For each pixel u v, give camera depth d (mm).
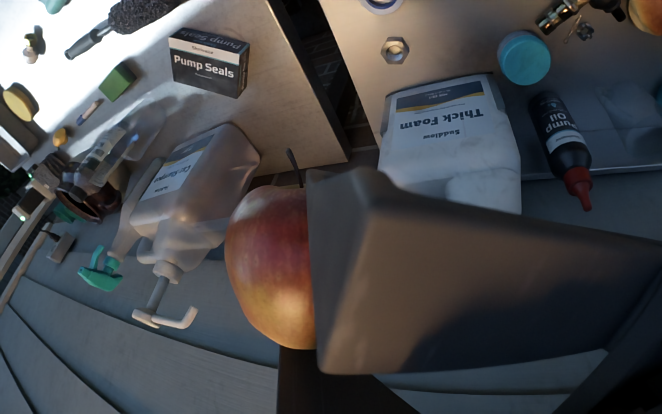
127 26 299
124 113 499
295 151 516
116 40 364
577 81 303
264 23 333
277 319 88
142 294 522
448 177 271
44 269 866
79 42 330
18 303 817
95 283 434
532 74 288
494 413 226
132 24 301
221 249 517
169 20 336
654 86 267
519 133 393
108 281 466
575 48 272
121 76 397
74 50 340
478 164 255
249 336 383
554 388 223
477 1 267
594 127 347
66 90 461
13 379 519
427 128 304
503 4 261
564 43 271
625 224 280
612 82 287
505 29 283
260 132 492
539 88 328
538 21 253
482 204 244
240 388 332
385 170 298
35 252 1043
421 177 280
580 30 250
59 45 372
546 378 231
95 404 382
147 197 444
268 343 367
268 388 320
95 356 464
